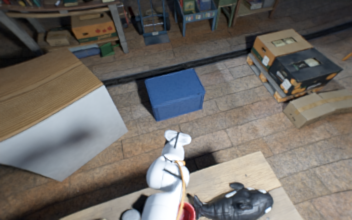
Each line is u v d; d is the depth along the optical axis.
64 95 1.341
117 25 2.415
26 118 1.234
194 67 2.623
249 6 3.117
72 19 2.467
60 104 1.296
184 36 3.017
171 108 2.005
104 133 1.774
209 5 2.932
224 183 1.019
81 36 2.466
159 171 0.440
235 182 1.003
